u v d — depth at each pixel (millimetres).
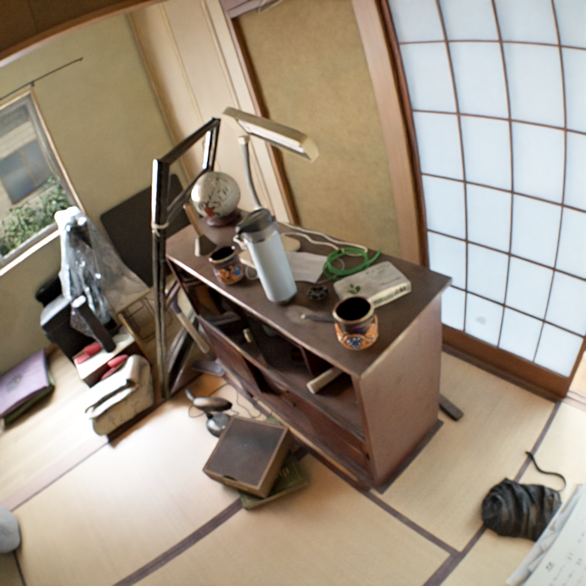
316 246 1215
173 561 1281
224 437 1663
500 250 1358
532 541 943
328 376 1227
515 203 1199
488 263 1449
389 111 1366
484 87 1037
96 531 1442
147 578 1211
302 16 1397
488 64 971
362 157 1679
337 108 1609
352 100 1516
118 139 2752
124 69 2566
